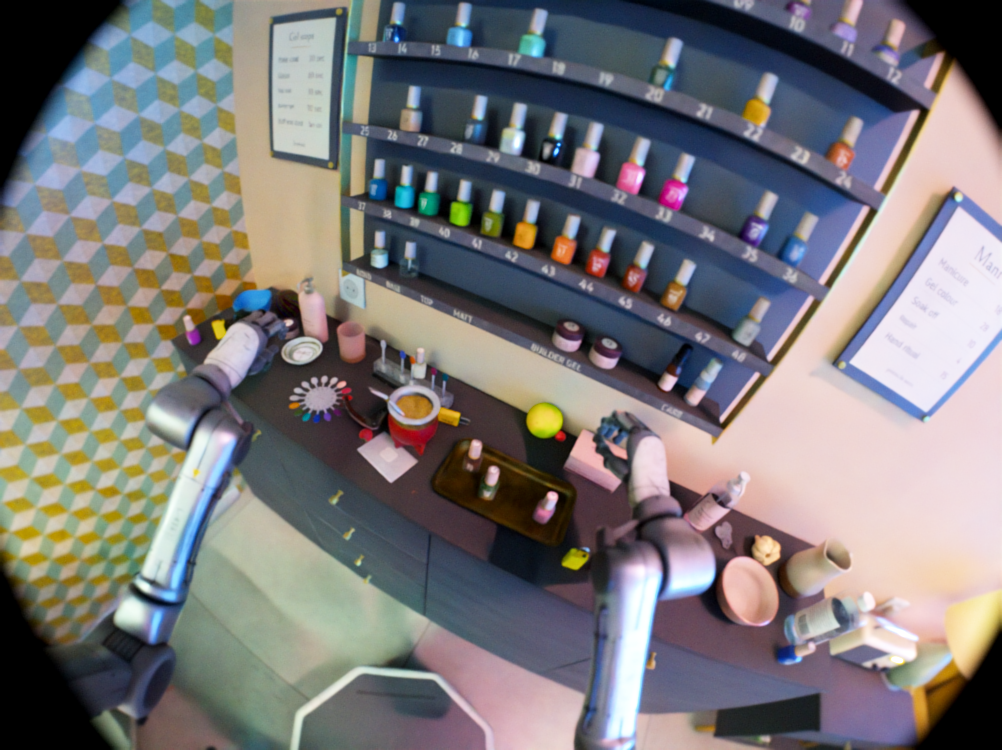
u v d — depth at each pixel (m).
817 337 0.463
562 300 0.606
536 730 0.902
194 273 0.775
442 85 0.467
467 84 0.454
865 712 0.526
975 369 0.332
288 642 0.932
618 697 0.303
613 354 0.559
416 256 0.676
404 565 0.763
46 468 0.498
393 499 0.580
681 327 0.463
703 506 0.615
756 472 0.642
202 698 0.698
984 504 0.414
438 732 0.693
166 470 0.883
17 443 0.419
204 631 0.851
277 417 0.637
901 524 0.537
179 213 0.660
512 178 0.519
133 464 0.758
